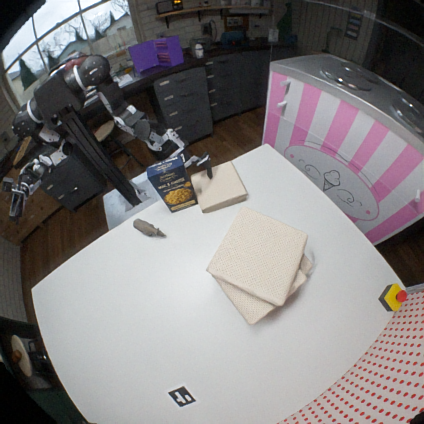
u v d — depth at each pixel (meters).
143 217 0.605
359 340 0.367
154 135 0.498
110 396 0.276
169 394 0.315
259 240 0.358
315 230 0.557
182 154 0.548
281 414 0.273
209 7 1.012
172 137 0.511
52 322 0.382
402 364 0.181
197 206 0.619
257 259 0.339
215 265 0.337
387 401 0.113
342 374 0.319
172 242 0.555
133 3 0.771
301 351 0.377
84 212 1.466
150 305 0.455
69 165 1.087
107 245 0.552
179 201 0.564
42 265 1.165
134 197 0.863
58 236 1.334
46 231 1.363
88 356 0.345
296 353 0.376
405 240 1.190
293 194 0.630
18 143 0.841
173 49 0.942
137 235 0.570
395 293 0.377
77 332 0.384
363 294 0.438
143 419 0.246
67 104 0.342
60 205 1.402
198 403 0.304
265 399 0.308
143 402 0.288
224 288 0.361
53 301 0.427
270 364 0.366
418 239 1.176
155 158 1.720
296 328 0.413
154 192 0.956
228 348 0.395
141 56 0.971
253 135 1.881
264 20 1.493
